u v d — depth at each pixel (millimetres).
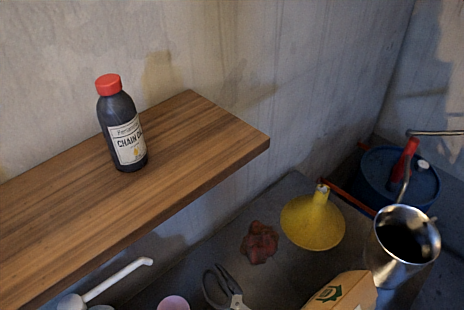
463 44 1162
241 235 876
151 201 364
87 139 454
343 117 1239
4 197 368
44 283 283
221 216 904
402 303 703
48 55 355
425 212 1220
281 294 742
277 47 683
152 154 425
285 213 905
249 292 749
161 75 499
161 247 759
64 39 359
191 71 541
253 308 718
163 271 828
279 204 956
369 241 715
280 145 944
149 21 432
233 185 860
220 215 896
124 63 439
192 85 560
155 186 381
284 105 838
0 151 367
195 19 488
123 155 374
